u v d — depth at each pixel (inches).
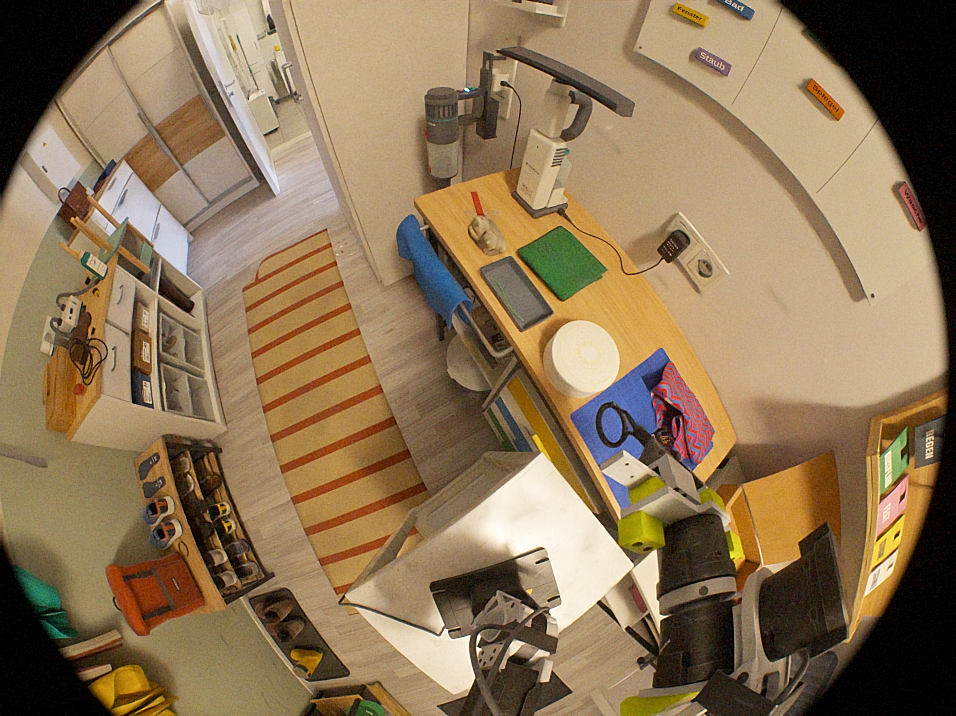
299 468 49.36
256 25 47.61
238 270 62.25
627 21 7.22
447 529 17.24
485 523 17.40
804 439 11.13
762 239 10.49
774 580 2.36
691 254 16.54
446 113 22.11
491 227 21.37
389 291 60.20
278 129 85.43
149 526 27.38
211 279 61.68
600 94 9.90
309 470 49.36
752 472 17.26
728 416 19.09
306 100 23.19
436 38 18.16
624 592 27.16
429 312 58.92
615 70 11.65
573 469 23.36
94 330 19.98
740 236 12.03
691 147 11.51
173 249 53.46
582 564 16.48
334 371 54.91
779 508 12.24
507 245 22.70
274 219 67.24
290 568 43.46
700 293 17.69
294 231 65.56
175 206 55.36
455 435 52.22
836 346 7.35
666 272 20.04
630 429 18.60
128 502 25.09
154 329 35.68
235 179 65.27
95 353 19.24
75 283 21.14
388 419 52.61
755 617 2.03
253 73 69.47
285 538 45.27
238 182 67.02
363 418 52.52
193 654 17.45
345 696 30.88
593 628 40.70
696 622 3.40
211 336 56.81
